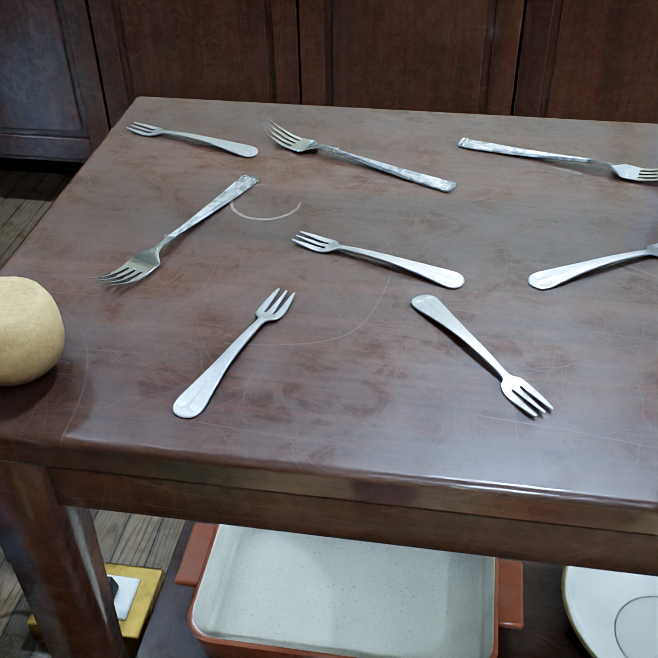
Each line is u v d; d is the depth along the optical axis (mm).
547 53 1844
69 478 615
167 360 587
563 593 932
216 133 854
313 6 1854
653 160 797
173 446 525
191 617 932
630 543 564
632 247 685
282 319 621
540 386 561
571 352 587
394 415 543
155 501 615
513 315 620
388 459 514
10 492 619
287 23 1886
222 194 755
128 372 578
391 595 1012
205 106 903
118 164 807
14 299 550
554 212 728
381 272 664
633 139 830
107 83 2043
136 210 742
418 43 1869
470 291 643
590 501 490
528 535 575
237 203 748
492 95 1913
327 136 845
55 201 756
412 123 864
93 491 620
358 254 677
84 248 697
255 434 532
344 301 636
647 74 1833
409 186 766
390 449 520
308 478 514
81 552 690
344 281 656
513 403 550
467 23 1827
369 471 508
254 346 598
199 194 761
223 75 1986
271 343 600
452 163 798
